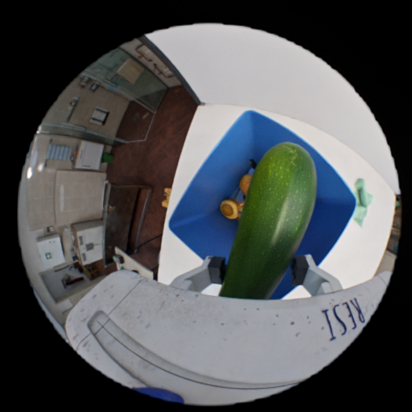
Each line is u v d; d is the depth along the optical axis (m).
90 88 0.697
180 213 0.232
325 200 0.214
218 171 0.251
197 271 0.084
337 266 0.395
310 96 0.208
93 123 1.293
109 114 1.510
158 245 1.785
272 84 0.248
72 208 1.467
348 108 0.122
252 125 0.192
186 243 0.210
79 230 1.518
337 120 0.221
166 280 0.716
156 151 1.622
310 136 0.385
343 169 0.345
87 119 1.116
